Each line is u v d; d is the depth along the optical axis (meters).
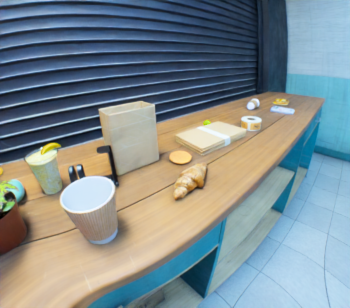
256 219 0.702
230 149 0.626
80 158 0.615
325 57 1.726
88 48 0.791
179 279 0.730
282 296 0.609
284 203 1.079
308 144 1.542
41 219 0.313
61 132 0.781
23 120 0.661
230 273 0.725
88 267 0.218
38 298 0.164
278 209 1.124
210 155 0.596
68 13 0.687
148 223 0.330
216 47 1.348
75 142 0.830
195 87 1.264
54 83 0.719
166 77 1.106
